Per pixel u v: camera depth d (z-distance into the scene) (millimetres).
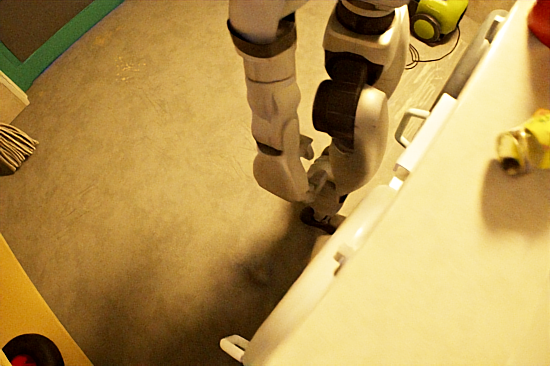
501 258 216
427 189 239
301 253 1123
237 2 309
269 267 1112
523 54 284
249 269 1114
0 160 1242
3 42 1262
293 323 449
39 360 884
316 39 1469
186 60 1472
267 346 468
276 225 1164
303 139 530
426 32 1374
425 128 403
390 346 201
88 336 1047
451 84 641
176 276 1117
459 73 627
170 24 1576
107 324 1062
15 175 1316
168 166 1276
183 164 1274
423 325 204
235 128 1318
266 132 431
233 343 614
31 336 922
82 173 1292
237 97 1373
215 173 1252
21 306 1028
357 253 227
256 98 393
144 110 1384
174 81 1430
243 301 1075
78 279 1127
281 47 334
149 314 1072
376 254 225
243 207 1196
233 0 313
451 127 257
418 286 214
